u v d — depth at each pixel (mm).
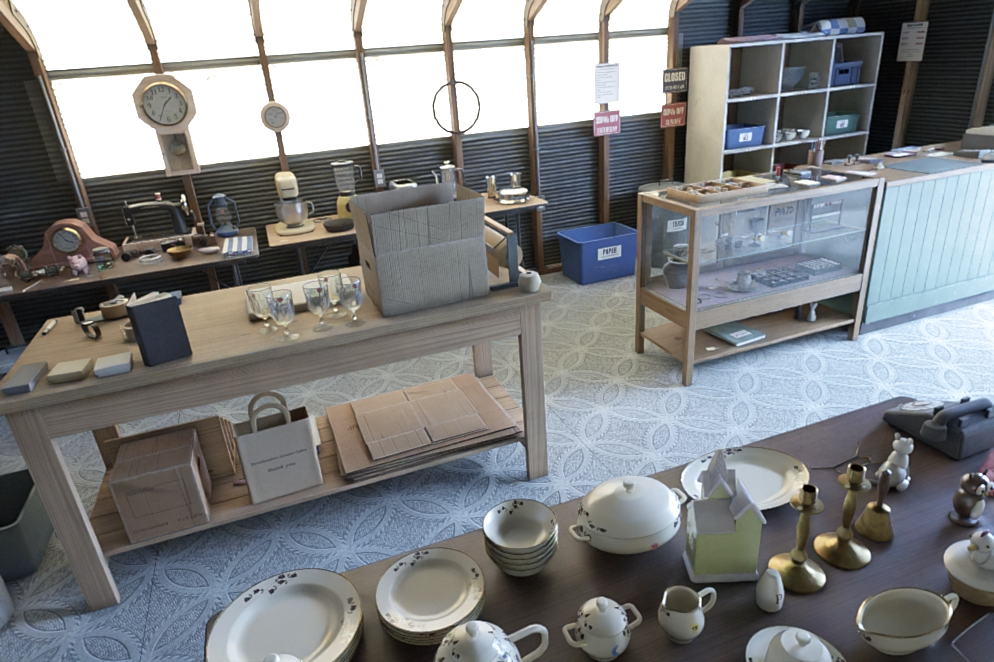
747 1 4940
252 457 2332
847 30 5106
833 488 1439
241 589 2279
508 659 976
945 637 1072
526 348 2493
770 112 4998
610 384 3464
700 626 1075
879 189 3382
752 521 1161
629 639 1068
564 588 1227
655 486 1334
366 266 2370
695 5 4966
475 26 4446
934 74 5038
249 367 2125
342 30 4155
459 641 975
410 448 2580
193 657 2026
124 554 2490
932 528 1304
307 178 4398
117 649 2076
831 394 3210
